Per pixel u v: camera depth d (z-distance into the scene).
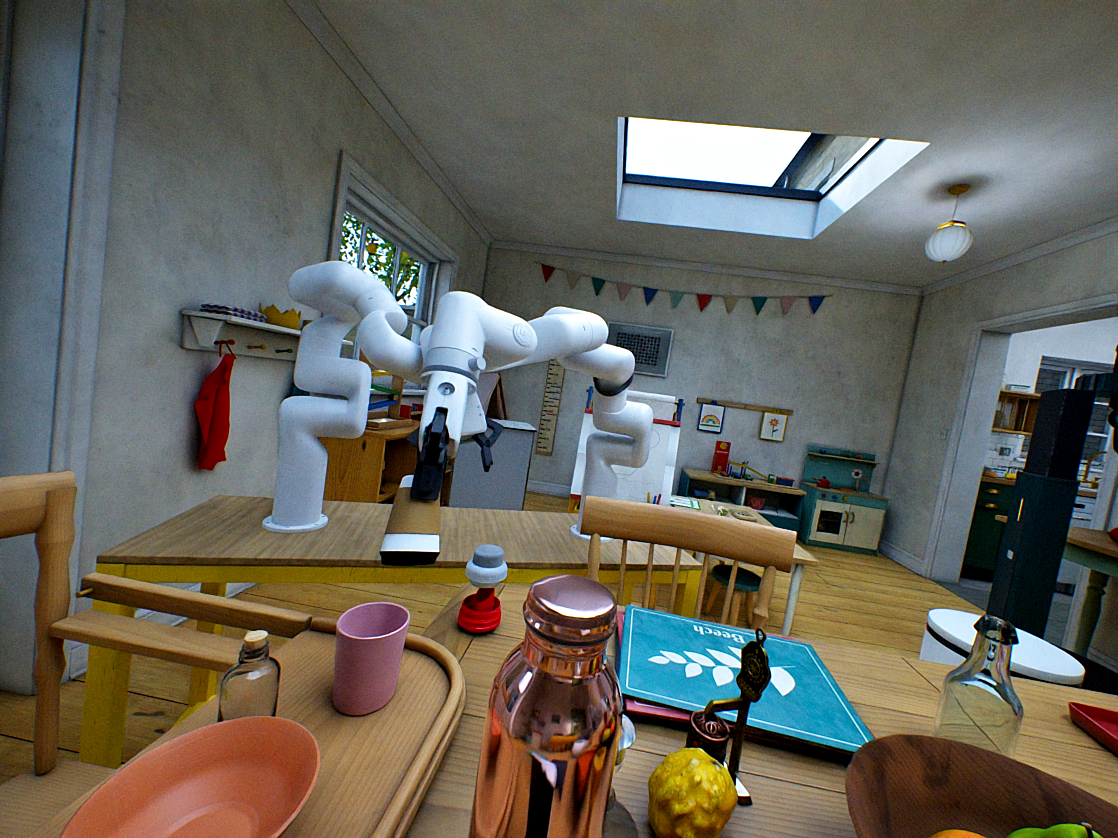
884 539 3.879
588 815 0.208
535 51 1.766
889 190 2.406
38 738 0.482
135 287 1.283
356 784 0.330
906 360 3.936
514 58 1.820
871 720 0.528
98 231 1.158
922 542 3.428
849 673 0.624
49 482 0.475
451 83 2.030
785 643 0.641
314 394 2.119
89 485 1.248
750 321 4.046
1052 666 1.024
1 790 0.464
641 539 0.902
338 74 1.941
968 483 3.233
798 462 4.068
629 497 2.266
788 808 0.391
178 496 1.517
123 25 1.141
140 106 1.223
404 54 1.886
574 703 0.206
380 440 2.127
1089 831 0.281
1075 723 0.575
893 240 3.007
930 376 3.634
